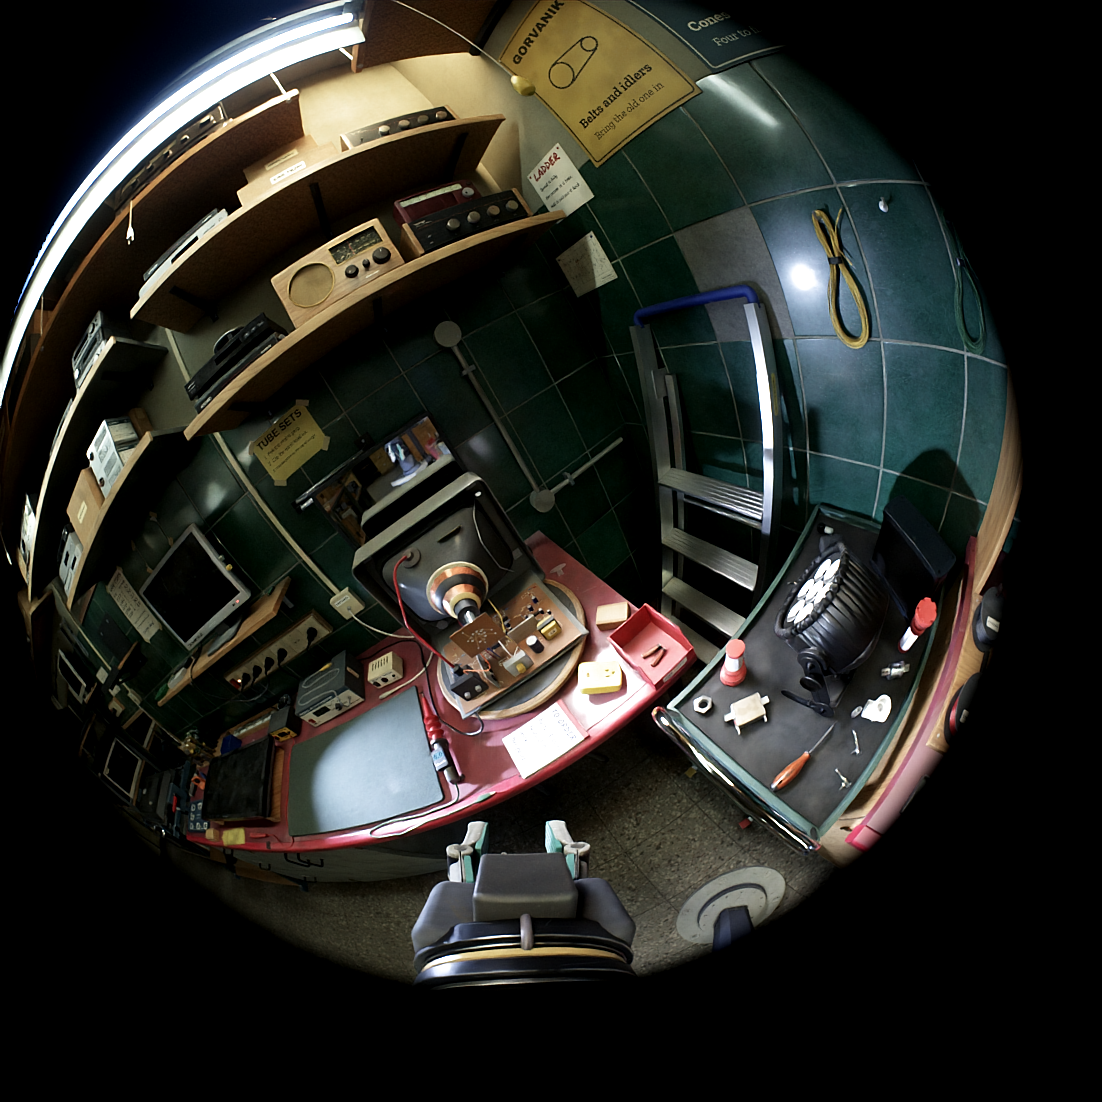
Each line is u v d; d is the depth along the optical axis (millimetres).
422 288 726
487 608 820
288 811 387
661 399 817
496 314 894
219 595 640
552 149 521
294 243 611
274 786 462
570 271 851
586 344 1022
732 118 176
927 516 216
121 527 495
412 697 694
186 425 564
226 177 335
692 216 422
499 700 564
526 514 1078
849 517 429
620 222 579
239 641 616
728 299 476
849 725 166
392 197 684
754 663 389
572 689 546
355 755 561
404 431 800
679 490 802
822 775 137
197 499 669
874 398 292
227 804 327
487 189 773
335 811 398
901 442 258
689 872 299
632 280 689
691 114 225
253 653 798
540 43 210
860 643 179
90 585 364
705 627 1162
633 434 1142
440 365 874
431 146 513
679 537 922
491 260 796
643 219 523
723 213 363
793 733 237
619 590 1340
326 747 605
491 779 430
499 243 667
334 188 492
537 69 298
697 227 435
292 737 652
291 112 269
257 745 582
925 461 206
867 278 191
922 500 227
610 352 966
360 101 483
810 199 192
